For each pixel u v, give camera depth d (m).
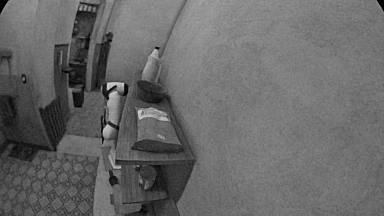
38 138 0.793
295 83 0.131
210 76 0.323
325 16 0.061
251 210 0.164
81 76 2.713
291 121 0.136
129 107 0.403
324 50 0.082
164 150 0.299
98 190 0.622
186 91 0.447
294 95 0.133
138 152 0.260
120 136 0.273
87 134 1.673
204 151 0.309
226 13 0.273
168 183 0.501
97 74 2.976
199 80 0.373
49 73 0.732
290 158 0.131
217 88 0.292
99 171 0.744
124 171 0.485
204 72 0.352
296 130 0.128
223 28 0.285
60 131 1.203
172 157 0.297
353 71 0.051
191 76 0.427
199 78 0.375
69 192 0.828
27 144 0.690
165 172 0.546
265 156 0.167
